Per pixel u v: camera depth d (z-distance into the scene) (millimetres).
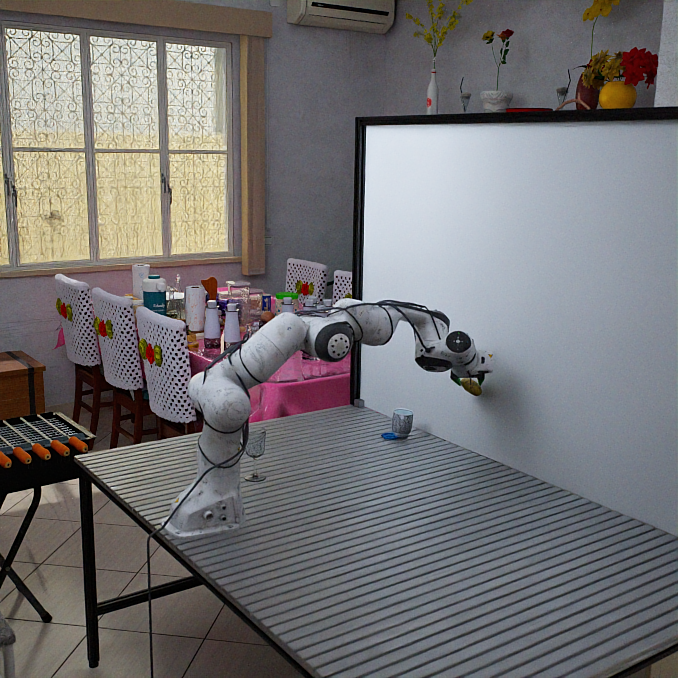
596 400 2437
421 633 1795
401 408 3030
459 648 1747
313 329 2311
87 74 5304
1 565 3050
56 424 3379
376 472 2680
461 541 2219
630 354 2326
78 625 3181
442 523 2323
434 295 2951
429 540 2221
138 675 2886
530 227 2565
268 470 2681
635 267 2283
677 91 3025
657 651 1773
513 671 1670
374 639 1770
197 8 5476
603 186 2338
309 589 1965
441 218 2880
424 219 2950
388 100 6580
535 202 2539
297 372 3730
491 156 2663
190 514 2216
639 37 4804
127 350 4336
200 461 2258
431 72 5573
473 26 5793
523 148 2554
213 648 3047
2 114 5060
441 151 2844
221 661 2971
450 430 2961
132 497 2470
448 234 2860
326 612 1869
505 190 2631
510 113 2541
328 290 6649
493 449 2799
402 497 2496
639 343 2299
